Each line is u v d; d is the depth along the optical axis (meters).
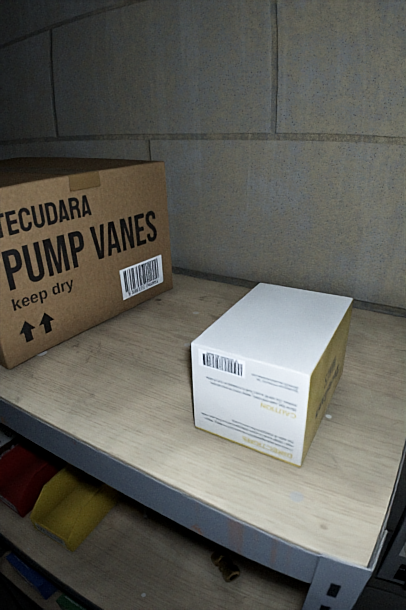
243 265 0.665
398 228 0.521
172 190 0.680
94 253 0.518
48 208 0.450
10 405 0.406
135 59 0.619
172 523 0.744
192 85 0.590
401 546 0.614
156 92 0.624
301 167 0.556
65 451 0.380
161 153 0.663
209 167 0.628
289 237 0.604
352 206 0.541
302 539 0.264
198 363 0.331
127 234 0.556
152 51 0.598
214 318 0.565
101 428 0.369
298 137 0.542
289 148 0.554
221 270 0.691
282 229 0.605
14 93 0.786
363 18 0.432
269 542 0.274
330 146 0.525
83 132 0.732
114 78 0.653
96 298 0.540
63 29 0.661
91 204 0.498
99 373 0.450
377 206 0.524
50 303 0.483
